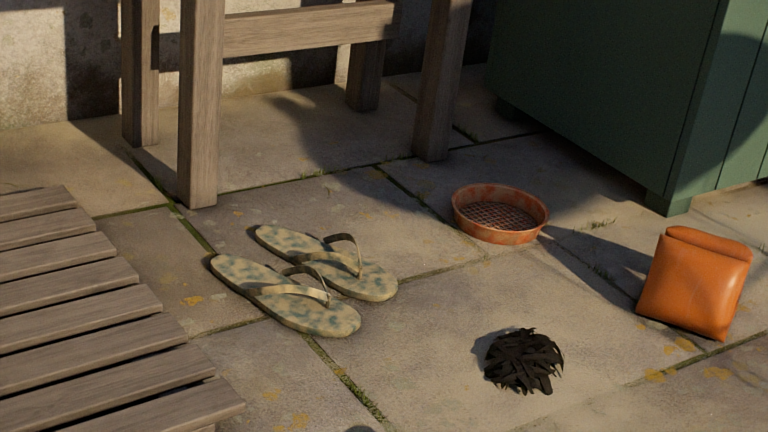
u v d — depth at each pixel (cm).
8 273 142.6
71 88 189.9
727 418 140.1
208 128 164.2
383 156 196.3
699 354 153.1
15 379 123.8
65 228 154.1
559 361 144.0
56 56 185.5
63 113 191.5
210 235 164.2
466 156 200.8
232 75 208.3
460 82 233.8
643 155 186.1
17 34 179.5
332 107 213.0
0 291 138.6
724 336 154.1
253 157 189.3
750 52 174.9
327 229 170.3
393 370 140.2
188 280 152.6
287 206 175.3
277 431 126.9
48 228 153.5
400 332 148.0
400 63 231.8
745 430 138.4
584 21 191.5
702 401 142.7
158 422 120.5
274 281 152.6
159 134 192.7
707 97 174.0
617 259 173.6
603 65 189.8
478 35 241.2
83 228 155.3
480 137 209.3
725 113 179.4
